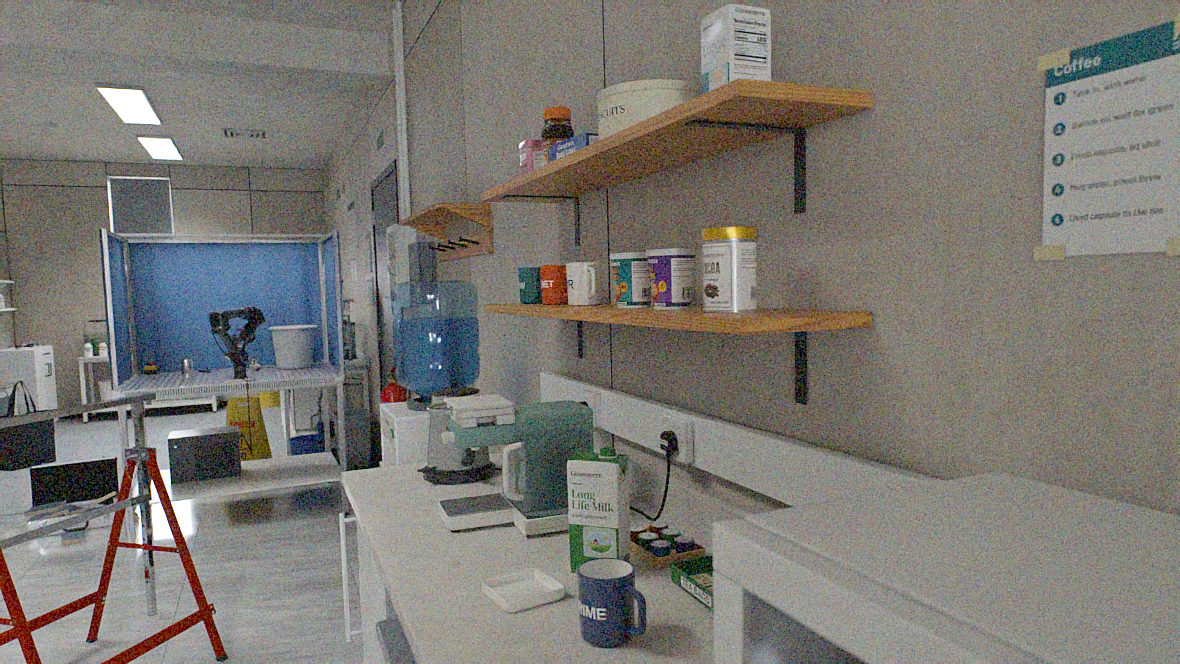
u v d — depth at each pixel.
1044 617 0.454
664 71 1.532
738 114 1.040
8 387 6.946
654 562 1.253
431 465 1.854
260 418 5.586
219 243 5.019
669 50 1.509
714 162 1.383
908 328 0.988
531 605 1.111
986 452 0.890
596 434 1.952
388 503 1.674
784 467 1.191
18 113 6.171
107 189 8.540
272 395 8.940
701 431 1.415
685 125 1.089
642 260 1.407
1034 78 0.810
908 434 0.997
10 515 4.772
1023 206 0.830
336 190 7.926
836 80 1.084
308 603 3.310
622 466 1.216
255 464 5.009
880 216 1.021
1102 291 0.757
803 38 1.144
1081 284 0.776
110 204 8.659
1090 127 0.757
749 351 1.315
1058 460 0.809
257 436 5.458
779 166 1.212
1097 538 0.585
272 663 2.784
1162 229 0.702
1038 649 0.416
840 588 0.510
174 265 4.918
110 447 6.833
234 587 3.512
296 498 4.992
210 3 3.937
